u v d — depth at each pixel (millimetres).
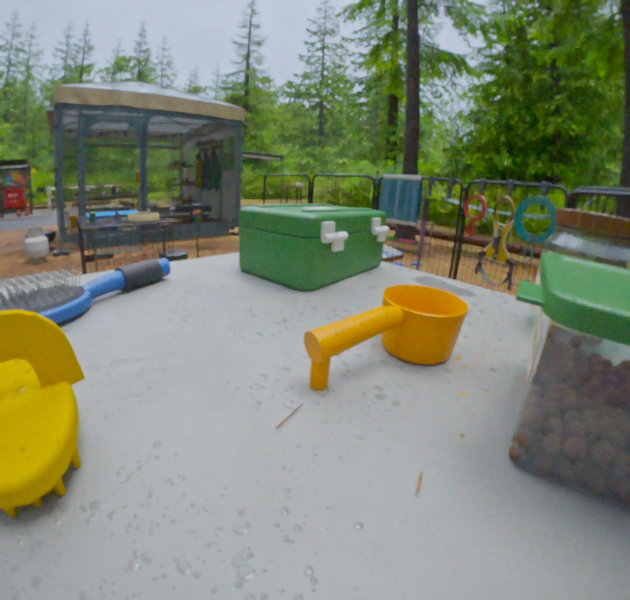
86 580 54
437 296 234
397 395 164
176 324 243
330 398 163
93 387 150
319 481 107
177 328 236
